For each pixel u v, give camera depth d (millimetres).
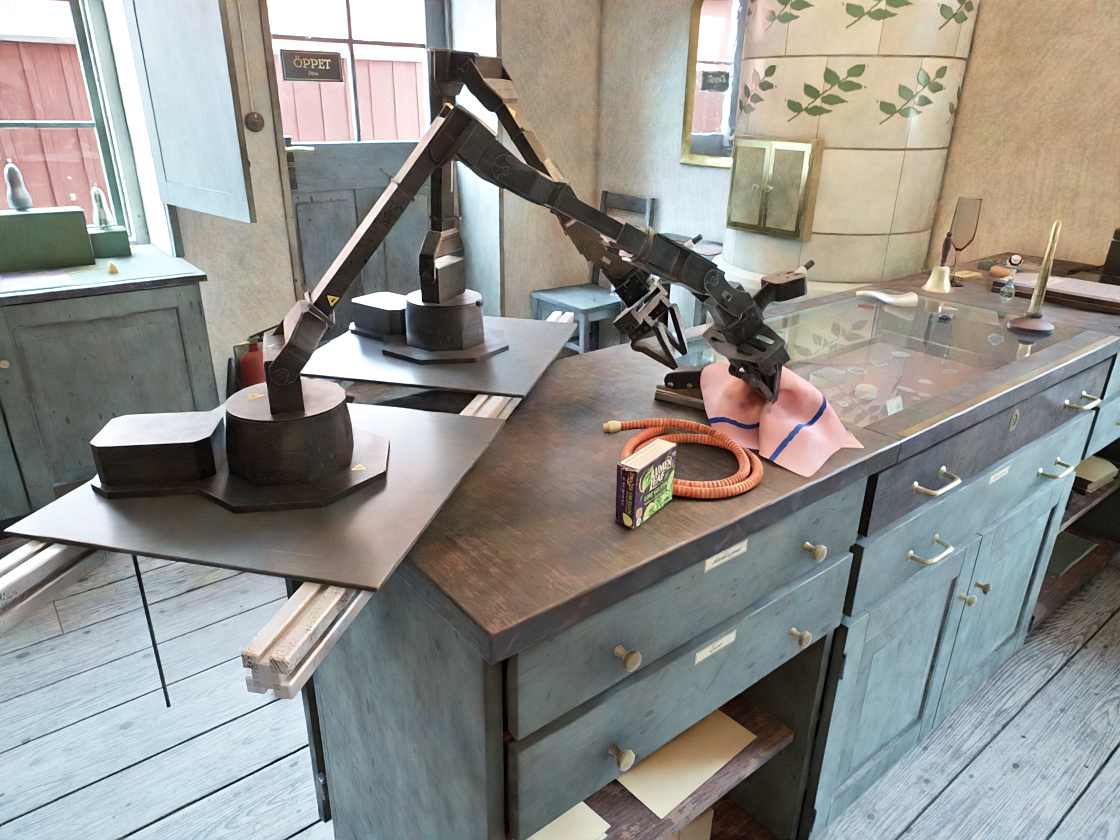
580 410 1153
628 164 3648
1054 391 1446
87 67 2738
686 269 913
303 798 1573
